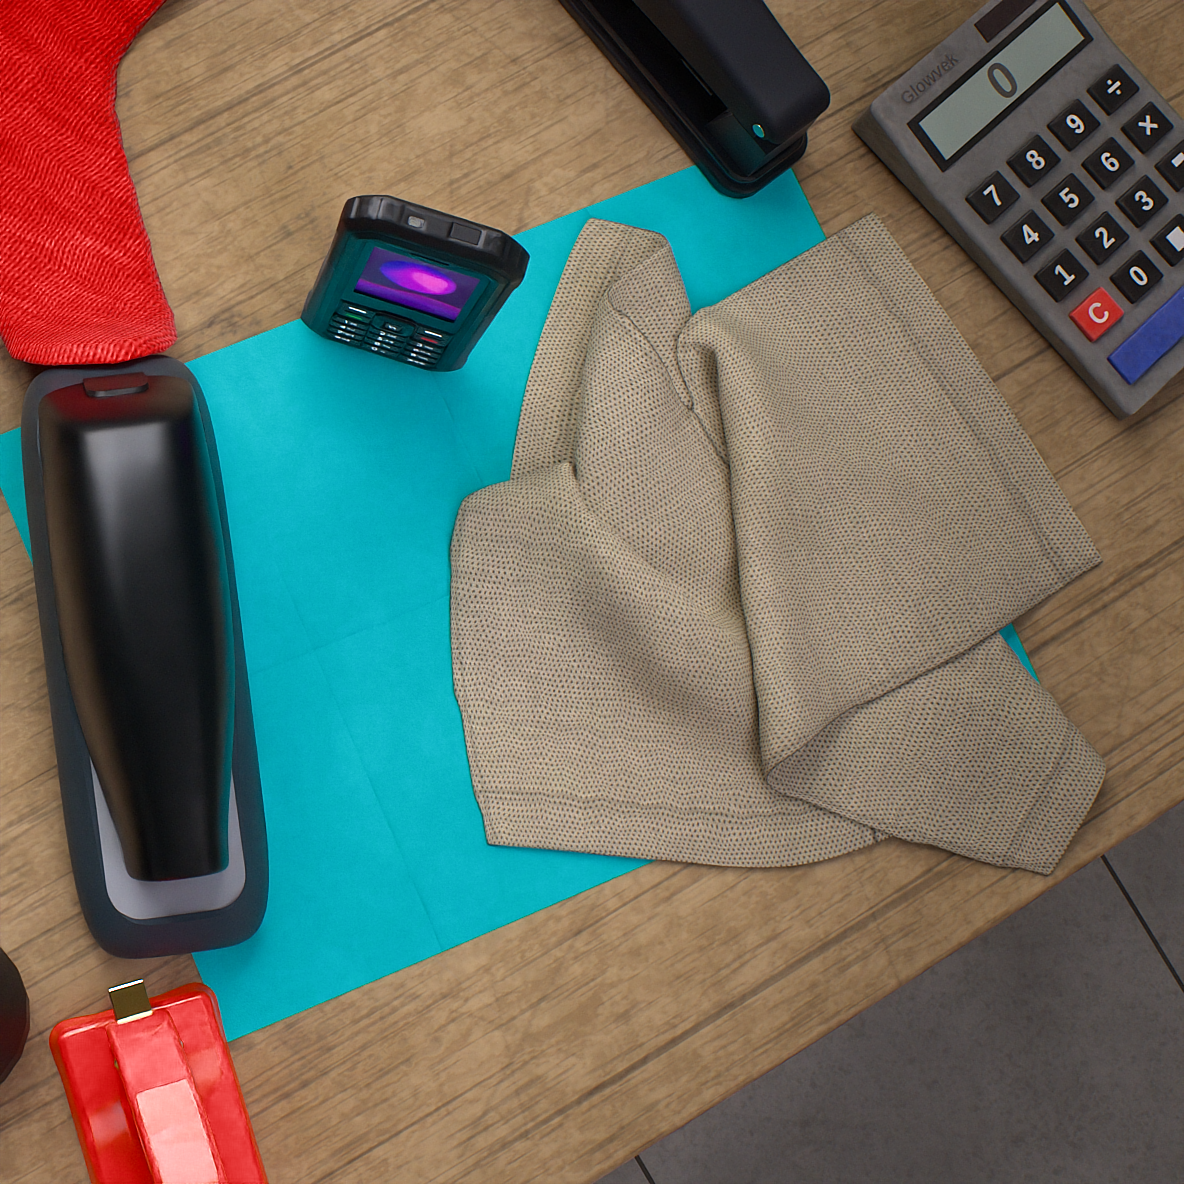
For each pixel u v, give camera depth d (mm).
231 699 774
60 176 881
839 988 821
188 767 759
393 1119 811
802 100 839
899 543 845
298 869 831
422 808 836
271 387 871
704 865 831
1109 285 866
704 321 859
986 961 1558
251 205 887
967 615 839
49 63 889
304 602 852
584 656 838
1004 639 850
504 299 775
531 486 843
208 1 906
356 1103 813
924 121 871
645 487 838
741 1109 1536
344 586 854
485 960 824
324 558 856
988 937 1562
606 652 835
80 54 892
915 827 830
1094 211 872
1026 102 879
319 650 848
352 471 864
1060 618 852
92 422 780
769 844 831
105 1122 801
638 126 895
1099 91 879
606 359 849
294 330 876
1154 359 858
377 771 839
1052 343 870
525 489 844
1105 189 874
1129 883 1570
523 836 831
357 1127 811
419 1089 814
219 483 823
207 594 764
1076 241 869
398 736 841
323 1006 820
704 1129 1533
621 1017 819
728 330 856
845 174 891
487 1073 815
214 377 871
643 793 834
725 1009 820
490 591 845
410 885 829
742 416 841
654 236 873
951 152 872
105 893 804
